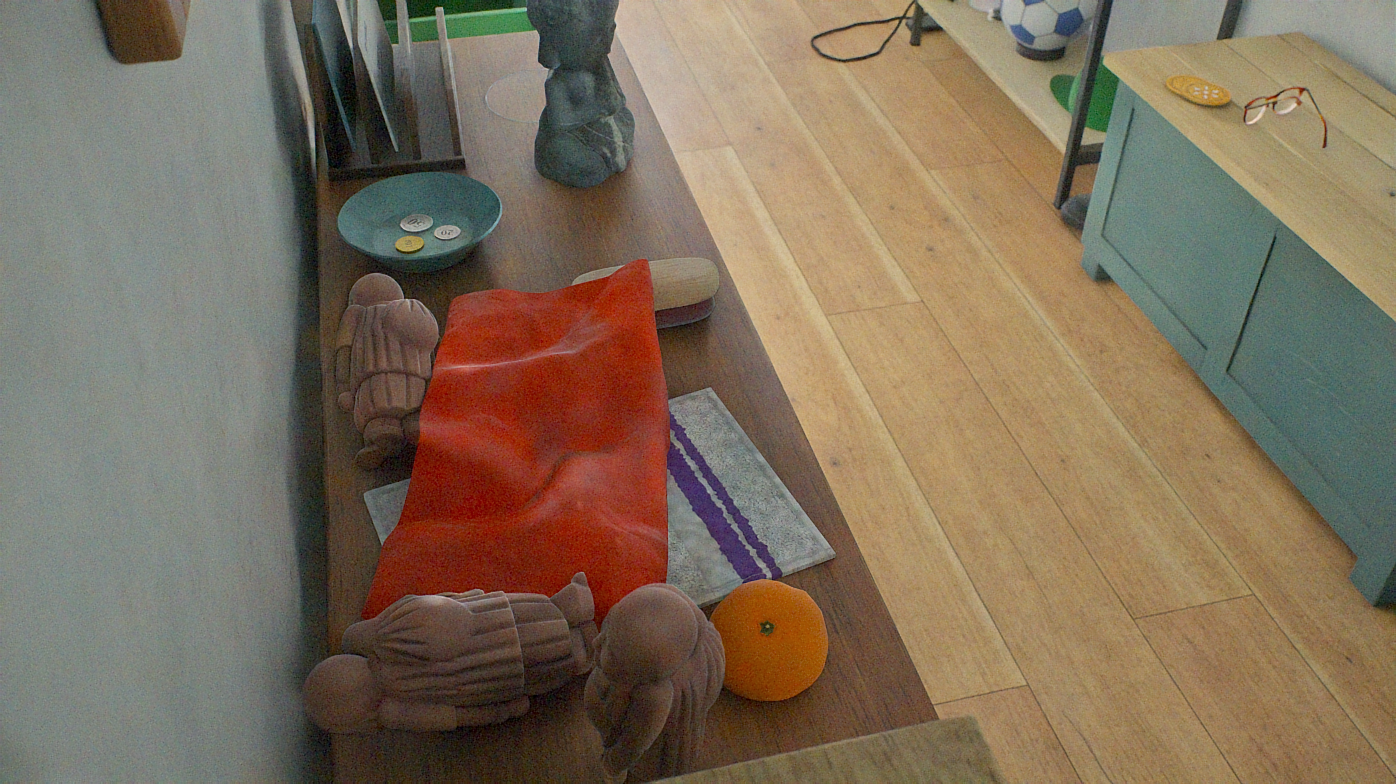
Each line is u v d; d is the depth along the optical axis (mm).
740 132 2909
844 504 1969
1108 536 1919
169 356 521
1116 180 2302
